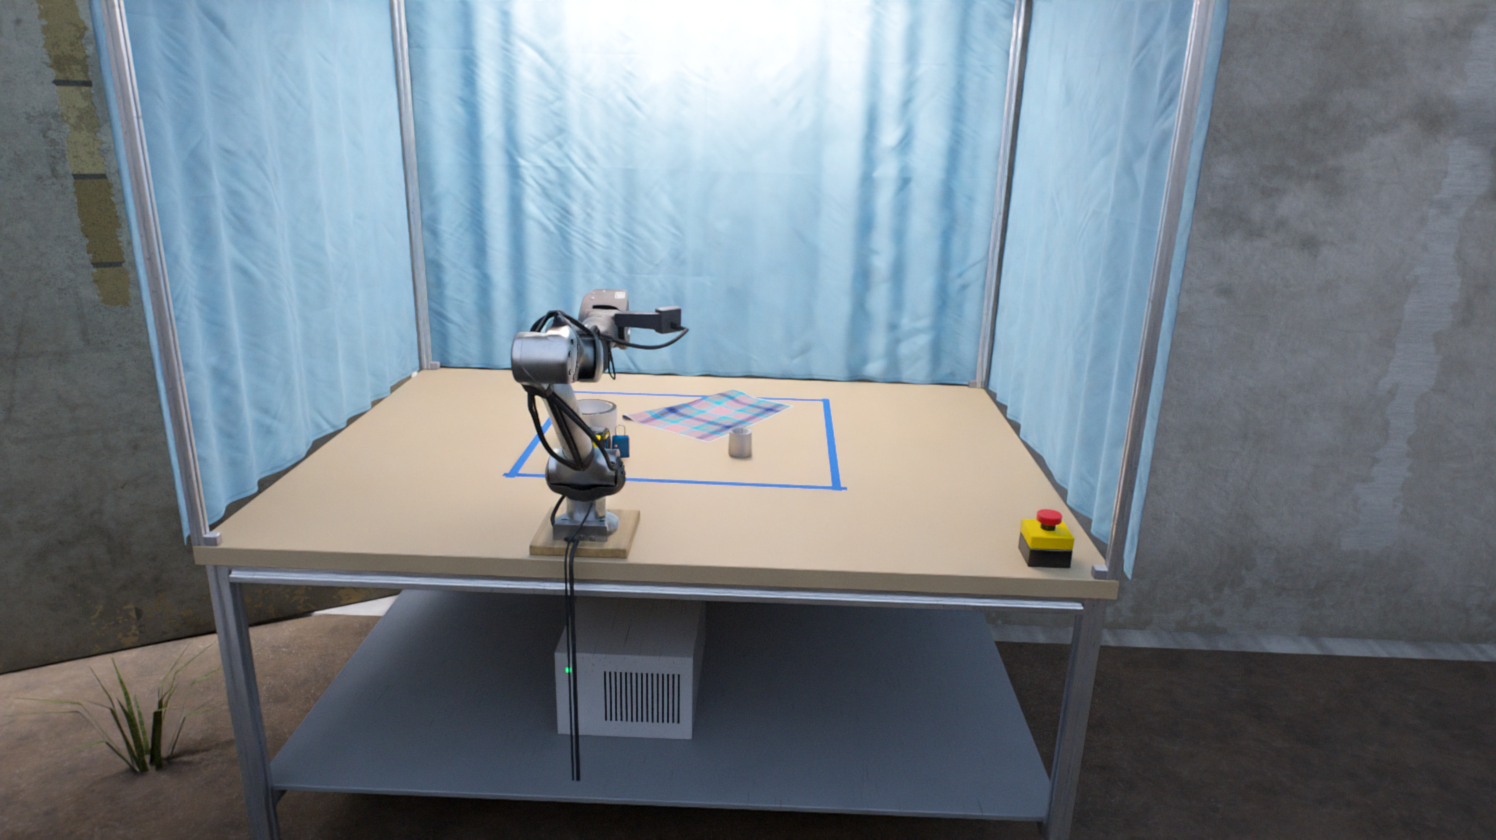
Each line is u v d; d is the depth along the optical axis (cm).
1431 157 236.6
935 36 229.6
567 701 187.6
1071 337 186.2
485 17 230.4
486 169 240.7
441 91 236.4
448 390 237.8
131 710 212.7
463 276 250.8
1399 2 226.1
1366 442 259.9
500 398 232.8
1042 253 208.9
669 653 185.1
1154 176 148.2
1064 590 152.9
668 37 231.8
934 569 154.0
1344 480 263.5
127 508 245.5
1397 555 270.0
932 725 196.2
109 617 251.0
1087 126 182.0
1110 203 164.4
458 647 218.7
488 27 231.3
